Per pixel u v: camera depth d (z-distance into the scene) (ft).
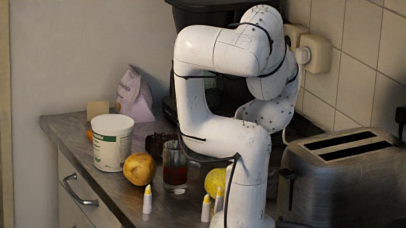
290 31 8.435
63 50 8.640
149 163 7.489
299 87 8.306
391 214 6.848
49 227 9.197
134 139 8.380
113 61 8.882
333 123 8.277
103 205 7.937
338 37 8.051
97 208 8.080
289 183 6.742
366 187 6.654
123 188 7.518
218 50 5.902
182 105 6.231
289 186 6.747
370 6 7.597
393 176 6.739
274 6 8.511
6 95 8.517
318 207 6.570
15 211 8.989
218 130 6.313
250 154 6.252
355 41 7.840
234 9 8.350
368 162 6.611
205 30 5.980
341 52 8.039
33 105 8.701
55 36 8.562
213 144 6.321
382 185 6.716
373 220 6.785
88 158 7.989
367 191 6.670
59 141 8.319
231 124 6.319
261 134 6.264
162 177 7.725
